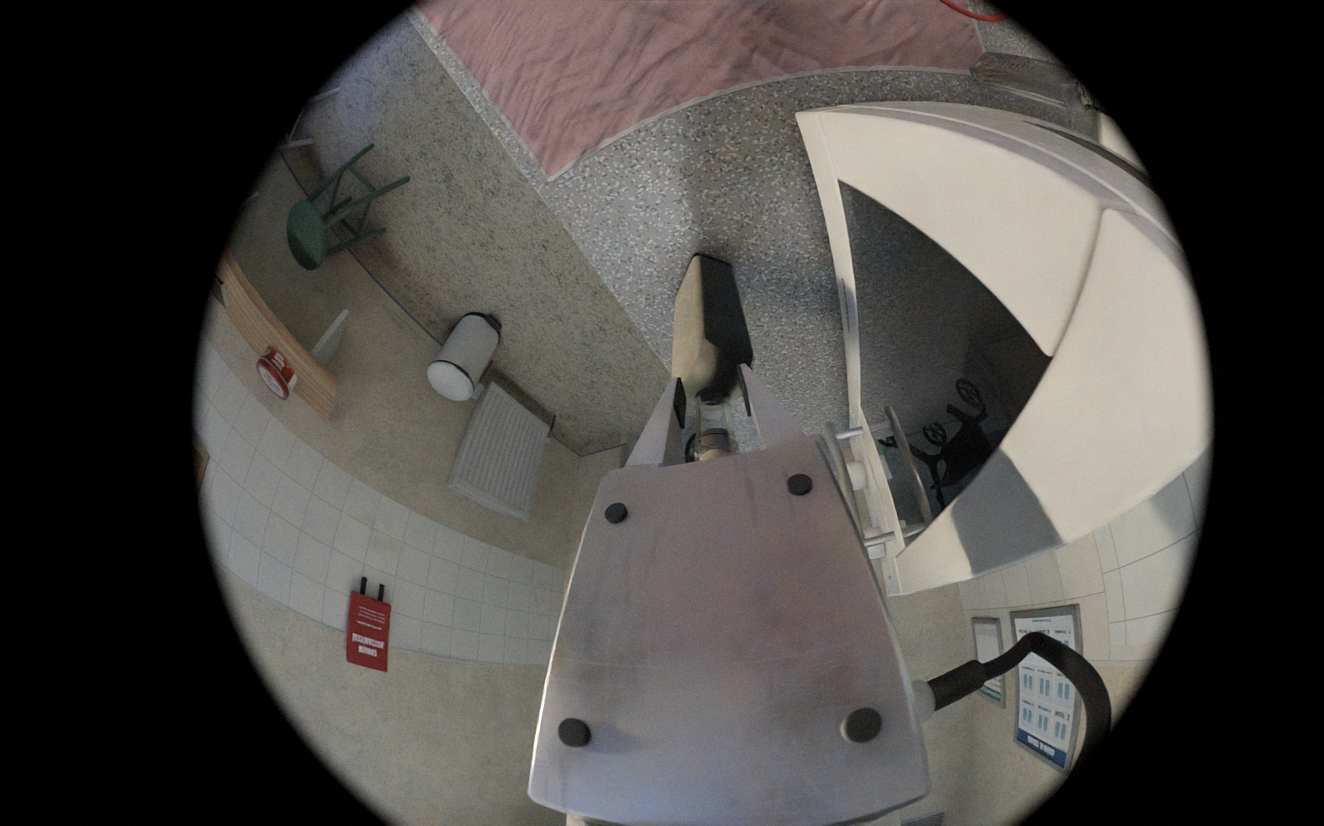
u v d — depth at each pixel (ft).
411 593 2.458
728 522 0.223
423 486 3.202
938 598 2.853
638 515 0.248
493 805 1.280
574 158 0.533
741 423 1.479
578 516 5.987
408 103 0.998
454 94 1.243
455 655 2.616
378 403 2.703
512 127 0.420
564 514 5.889
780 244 0.773
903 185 0.258
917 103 0.290
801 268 0.835
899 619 2.959
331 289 1.834
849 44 0.267
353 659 1.156
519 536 4.653
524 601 4.218
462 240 2.898
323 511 1.612
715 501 0.244
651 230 0.731
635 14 0.229
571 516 6.063
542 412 6.017
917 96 0.339
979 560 0.305
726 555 0.200
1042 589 1.135
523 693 3.260
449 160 1.940
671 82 0.399
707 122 0.493
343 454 2.067
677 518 0.237
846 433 1.116
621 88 0.399
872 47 0.257
